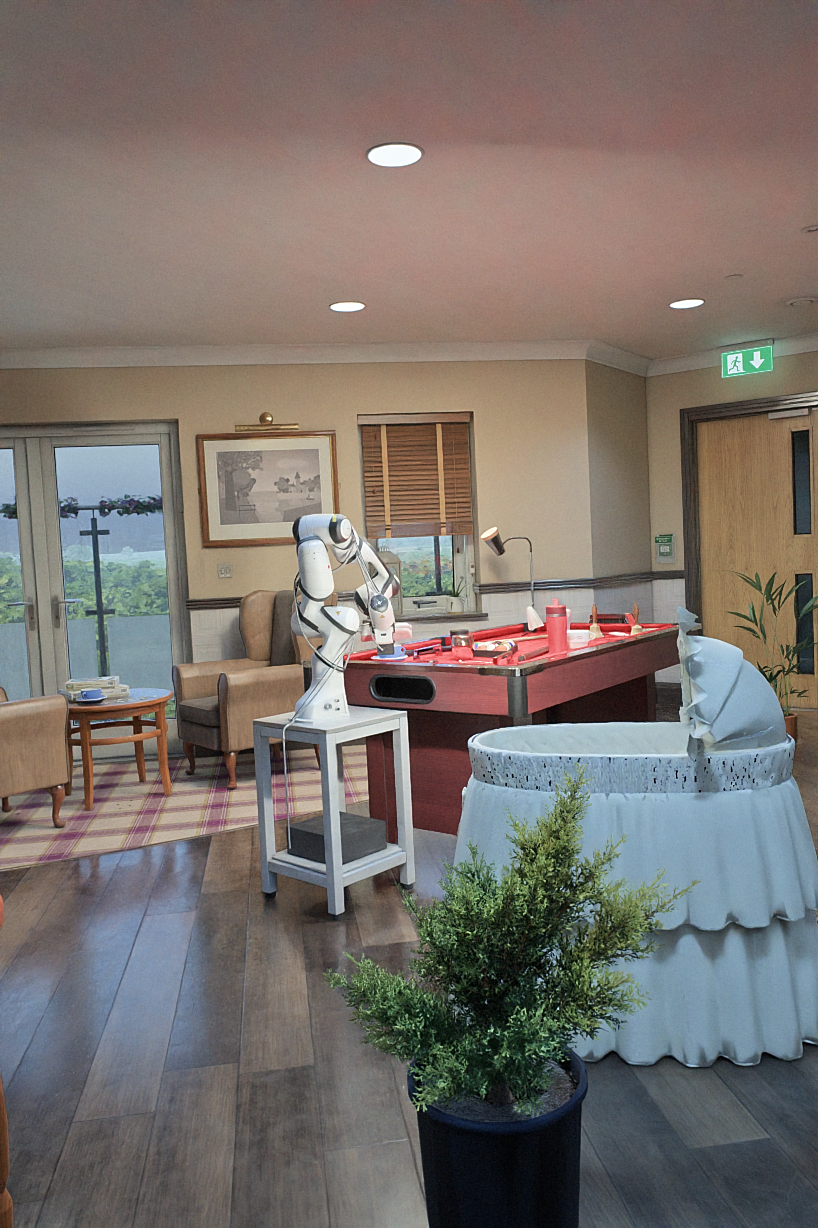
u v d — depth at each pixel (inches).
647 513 274.68
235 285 176.82
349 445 234.42
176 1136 79.16
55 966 114.25
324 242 155.05
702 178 135.31
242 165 123.31
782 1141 74.72
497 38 95.57
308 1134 78.57
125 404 225.80
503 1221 61.09
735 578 267.31
